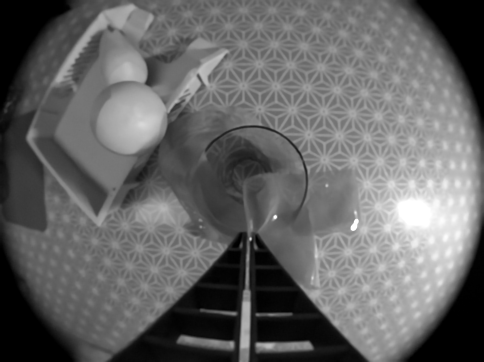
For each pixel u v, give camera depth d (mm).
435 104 264
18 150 300
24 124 297
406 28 260
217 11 276
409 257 277
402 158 272
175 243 292
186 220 290
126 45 221
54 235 304
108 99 121
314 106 276
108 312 305
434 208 271
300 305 64
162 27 280
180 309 56
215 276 82
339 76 272
